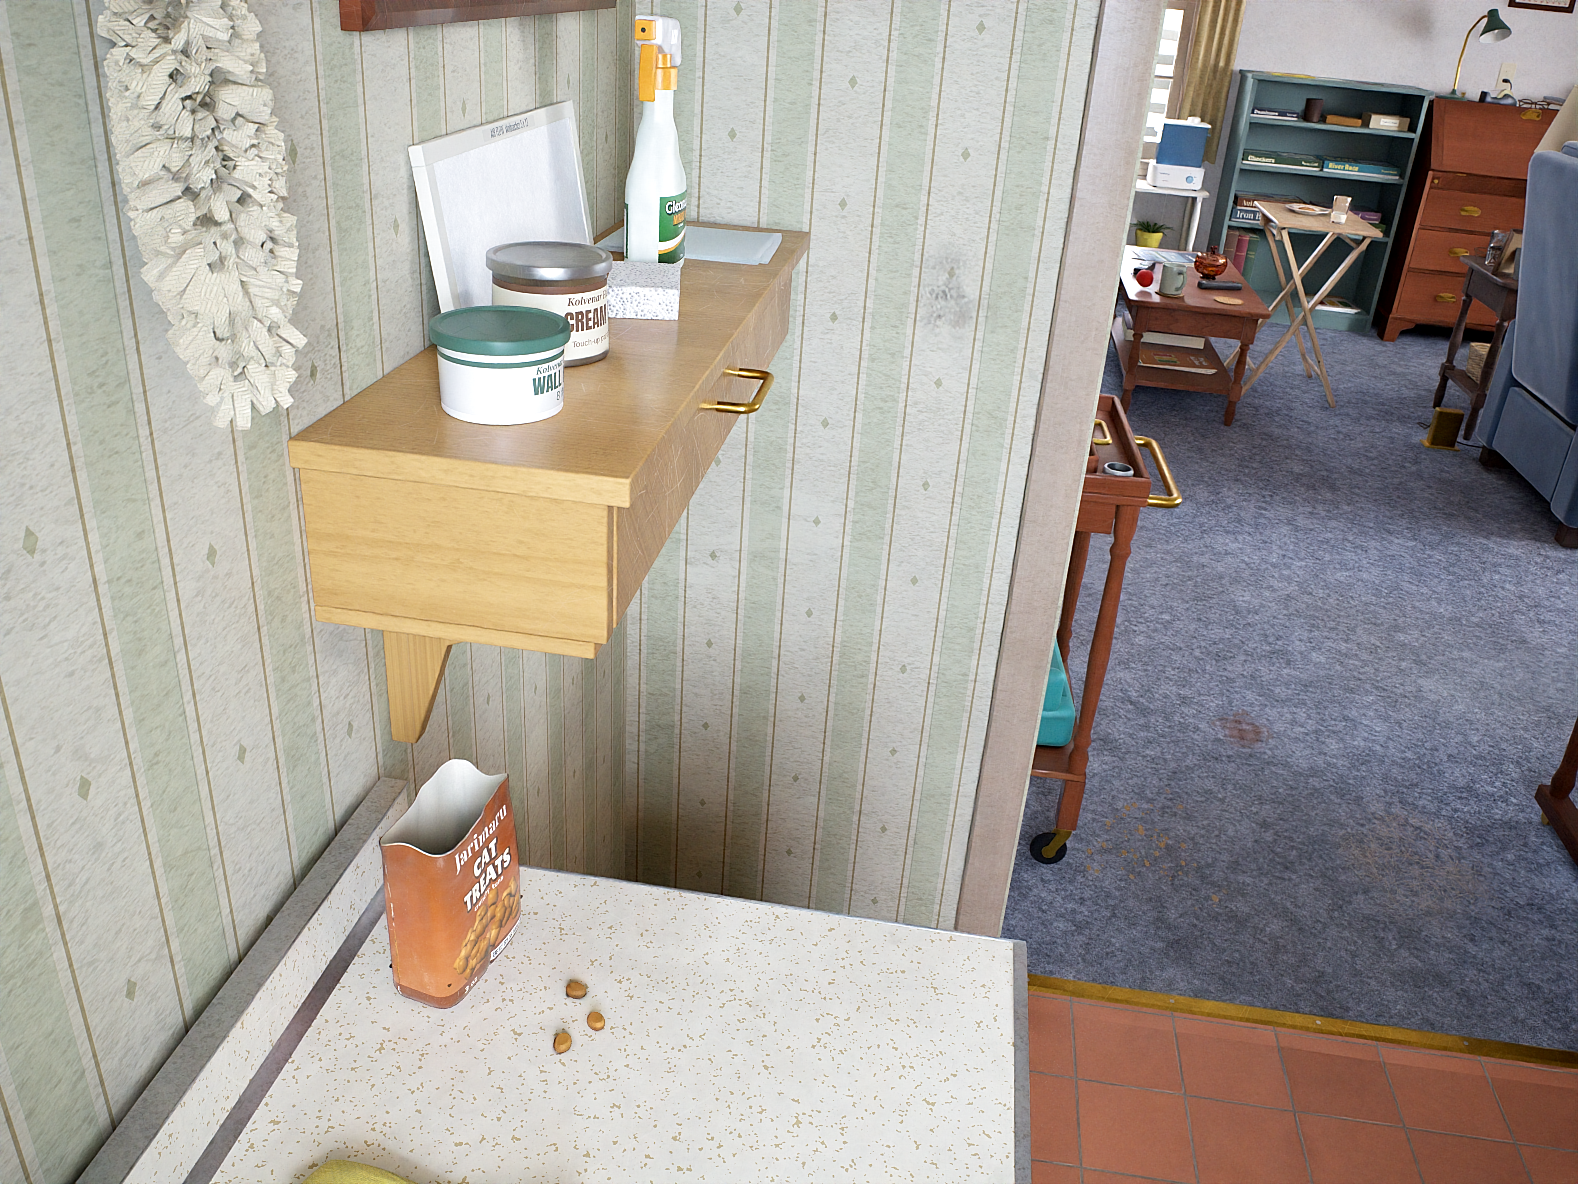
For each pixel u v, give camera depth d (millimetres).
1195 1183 1627
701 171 1434
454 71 922
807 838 1815
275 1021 758
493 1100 746
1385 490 3998
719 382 1058
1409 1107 1758
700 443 1008
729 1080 772
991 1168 725
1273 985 1966
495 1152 714
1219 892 2163
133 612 624
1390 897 2176
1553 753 2634
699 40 1373
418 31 854
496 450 756
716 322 1047
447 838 850
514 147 1031
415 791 1027
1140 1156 1661
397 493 766
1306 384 5029
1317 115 5576
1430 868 2256
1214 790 2439
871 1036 811
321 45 731
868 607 1641
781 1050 796
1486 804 2449
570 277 881
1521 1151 1697
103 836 621
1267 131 5848
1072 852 2239
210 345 590
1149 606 3141
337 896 826
